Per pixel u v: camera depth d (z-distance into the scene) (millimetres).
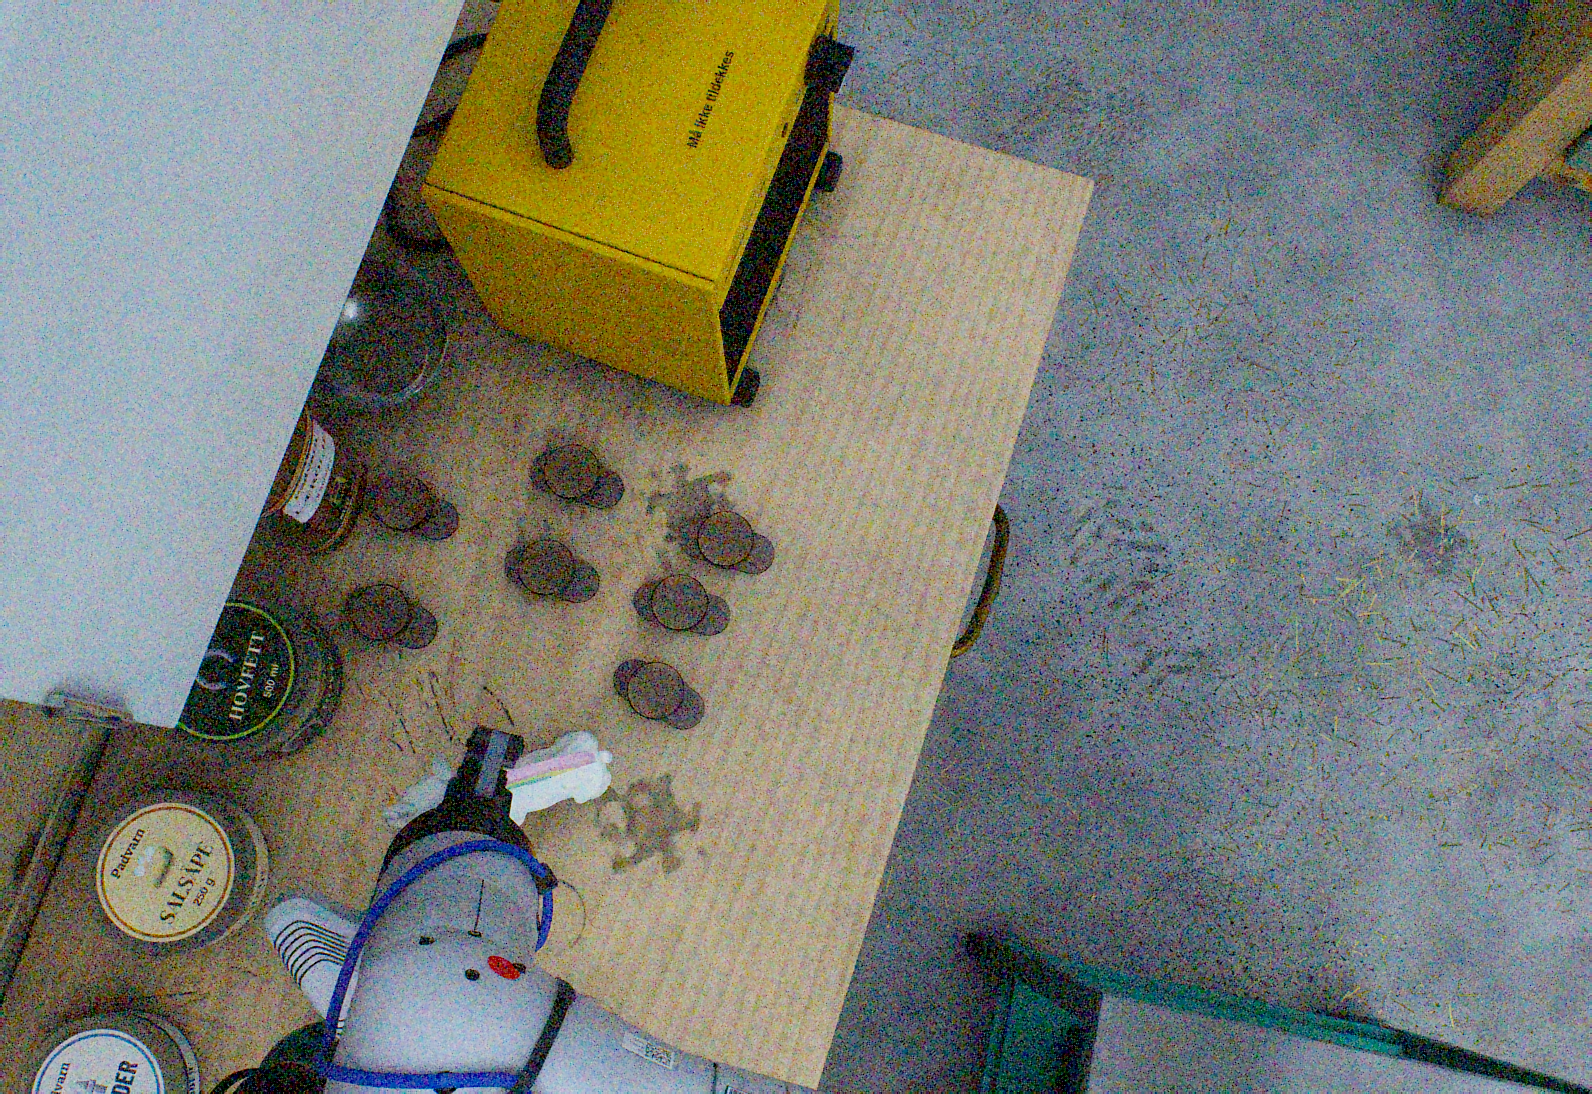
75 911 957
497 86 807
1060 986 1258
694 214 794
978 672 1851
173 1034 930
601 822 968
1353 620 1864
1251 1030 1097
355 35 533
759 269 932
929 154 1053
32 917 959
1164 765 1831
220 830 923
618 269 805
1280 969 1787
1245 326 1933
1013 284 1035
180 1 420
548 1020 494
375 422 1016
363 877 962
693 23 814
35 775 907
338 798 971
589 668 986
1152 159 1974
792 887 961
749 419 1017
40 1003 947
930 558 1001
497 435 1015
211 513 539
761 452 1013
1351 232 1956
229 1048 942
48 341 409
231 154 474
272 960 952
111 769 974
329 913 652
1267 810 1822
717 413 1018
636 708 956
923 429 1017
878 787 973
